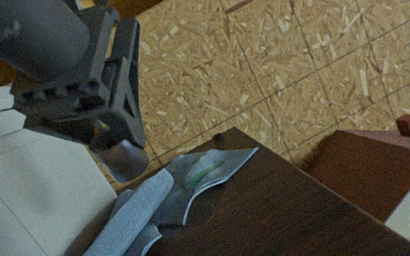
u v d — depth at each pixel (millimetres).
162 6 669
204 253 237
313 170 785
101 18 176
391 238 160
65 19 149
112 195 495
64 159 418
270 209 248
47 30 140
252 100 751
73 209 390
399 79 799
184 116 735
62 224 360
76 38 157
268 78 744
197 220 298
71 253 355
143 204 344
